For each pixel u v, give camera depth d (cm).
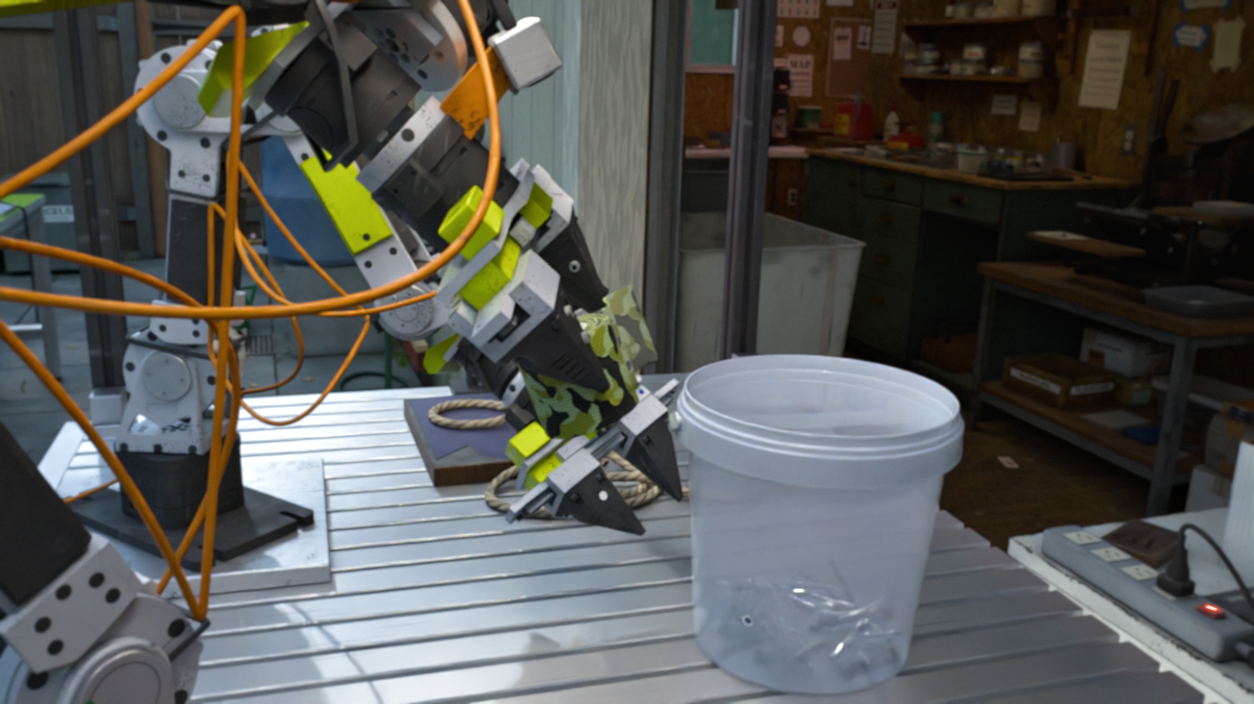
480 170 52.8
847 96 778.9
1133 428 337.4
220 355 45.6
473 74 52.2
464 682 75.0
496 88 52.5
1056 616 87.1
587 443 86.0
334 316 75.9
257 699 72.3
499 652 78.9
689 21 732.8
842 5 760.1
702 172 296.3
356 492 107.8
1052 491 335.8
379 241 85.3
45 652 41.4
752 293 147.8
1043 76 440.0
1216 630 100.2
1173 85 363.2
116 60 643.2
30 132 638.7
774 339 249.1
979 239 438.2
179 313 35.6
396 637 80.5
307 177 84.2
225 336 45.5
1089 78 415.4
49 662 41.6
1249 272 343.0
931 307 439.5
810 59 763.5
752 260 146.5
